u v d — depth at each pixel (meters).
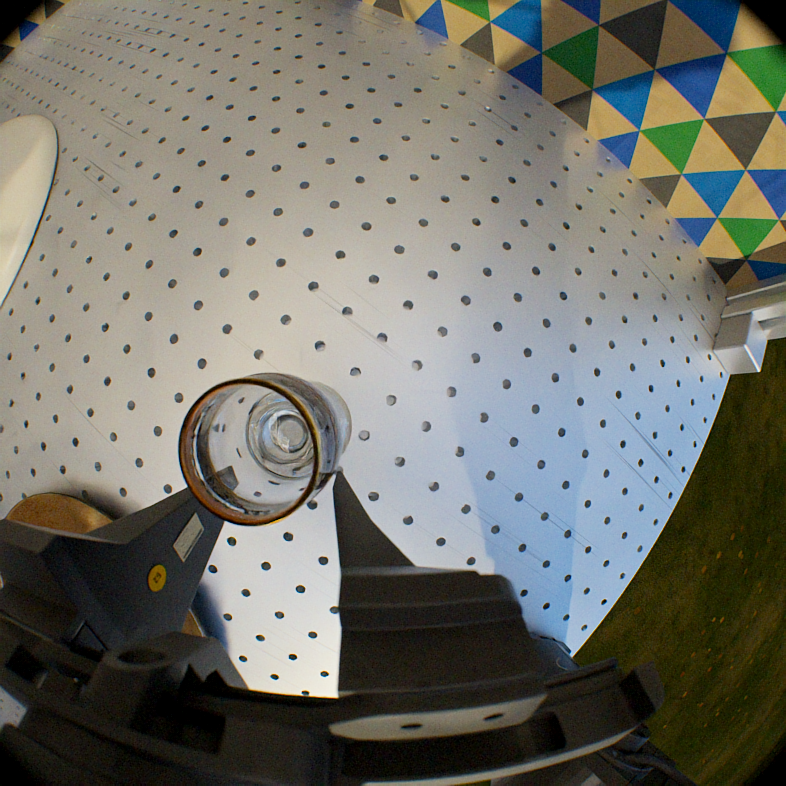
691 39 0.092
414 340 0.197
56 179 0.166
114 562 0.060
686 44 0.098
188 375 0.182
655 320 0.221
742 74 0.086
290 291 0.189
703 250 0.226
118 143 0.174
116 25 0.166
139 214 0.177
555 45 0.161
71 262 0.171
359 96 0.195
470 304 0.201
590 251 0.217
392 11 0.197
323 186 0.192
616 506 0.212
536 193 0.208
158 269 0.179
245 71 0.185
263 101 0.187
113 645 0.054
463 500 0.198
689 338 0.223
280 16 0.188
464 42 0.201
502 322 0.203
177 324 0.181
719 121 0.126
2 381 0.162
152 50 0.175
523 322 0.204
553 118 0.213
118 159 0.174
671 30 0.096
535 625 0.204
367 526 0.085
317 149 0.191
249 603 0.183
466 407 0.199
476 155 0.204
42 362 0.167
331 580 0.189
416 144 0.199
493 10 0.158
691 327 0.224
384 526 0.193
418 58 0.201
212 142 0.183
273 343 0.188
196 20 0.179
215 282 0.184
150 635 0.068
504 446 0.202
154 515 0.081
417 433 0.196
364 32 0.197
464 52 0.206
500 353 0.202
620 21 0.114
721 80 0.101
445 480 0.197
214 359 0.184
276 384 0.083
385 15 0.199
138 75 0.174
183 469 0.078
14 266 0.158
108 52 0.167
